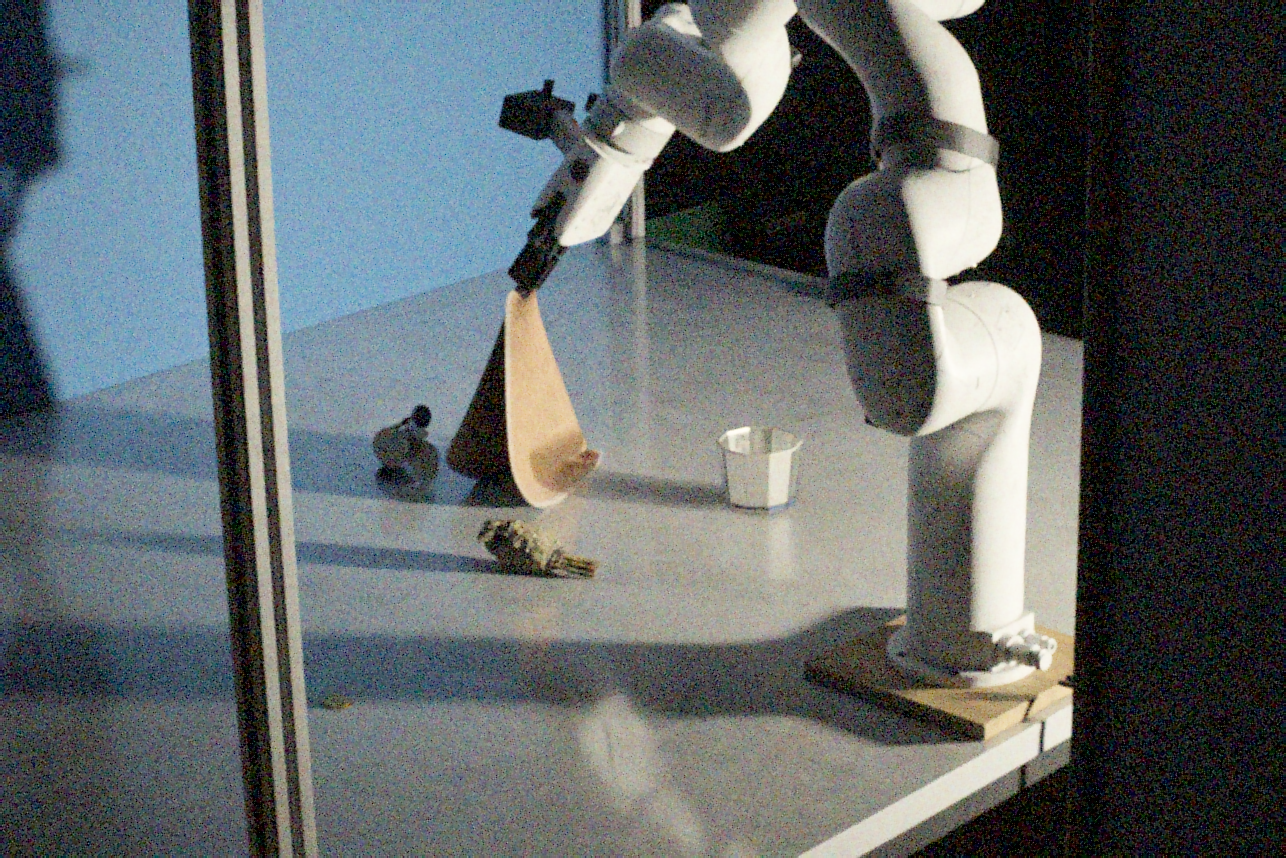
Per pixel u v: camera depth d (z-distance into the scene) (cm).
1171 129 120.3
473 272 339.4
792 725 219.7
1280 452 120.4
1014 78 601.0
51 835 201.8
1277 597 122.2
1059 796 403.0
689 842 201.1
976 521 219.7
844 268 211.2
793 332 317.4
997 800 218.9
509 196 341.4
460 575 249.8
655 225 381.4
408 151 327.5
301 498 268.4
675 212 384.8
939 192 211.0
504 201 341.0
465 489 270.5
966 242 212.9
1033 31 594.7
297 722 159.8
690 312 325.1
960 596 221.7
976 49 606.0
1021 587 224.9
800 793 208.4
